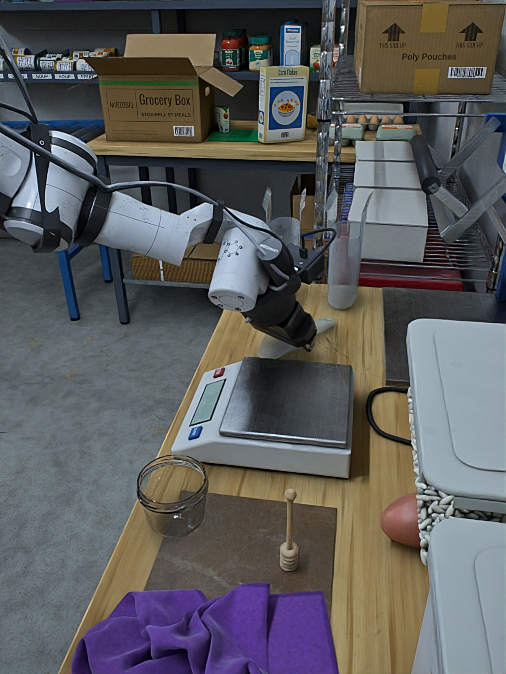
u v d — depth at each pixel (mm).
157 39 2599
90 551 1712
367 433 837
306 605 602
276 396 812
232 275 764
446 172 1037
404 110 3065
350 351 1025
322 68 1145
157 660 525
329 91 1166
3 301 3098
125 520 1810
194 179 3453
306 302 1186
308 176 2765
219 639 551
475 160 1778
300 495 737
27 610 1552
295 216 2538
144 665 516
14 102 3435
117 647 540
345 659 556
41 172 693
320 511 711
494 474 476
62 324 2877
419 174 843
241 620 581
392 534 649
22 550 1718
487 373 595
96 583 1620
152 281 2730
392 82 1191
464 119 2024
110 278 3269
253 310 844
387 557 655
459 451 496
